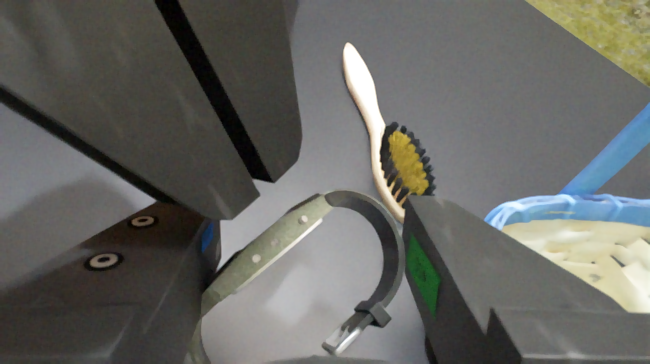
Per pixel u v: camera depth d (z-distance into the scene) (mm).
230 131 114
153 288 94
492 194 376
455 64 464
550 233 256
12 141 304
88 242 111
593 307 96
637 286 274
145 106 90
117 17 85
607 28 523
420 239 132
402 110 408
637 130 203
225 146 105
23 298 89
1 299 89
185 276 108
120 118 87
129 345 74
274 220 316
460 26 505
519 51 504
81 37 81
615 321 81
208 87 107
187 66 96
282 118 116
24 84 76
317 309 287
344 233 323
